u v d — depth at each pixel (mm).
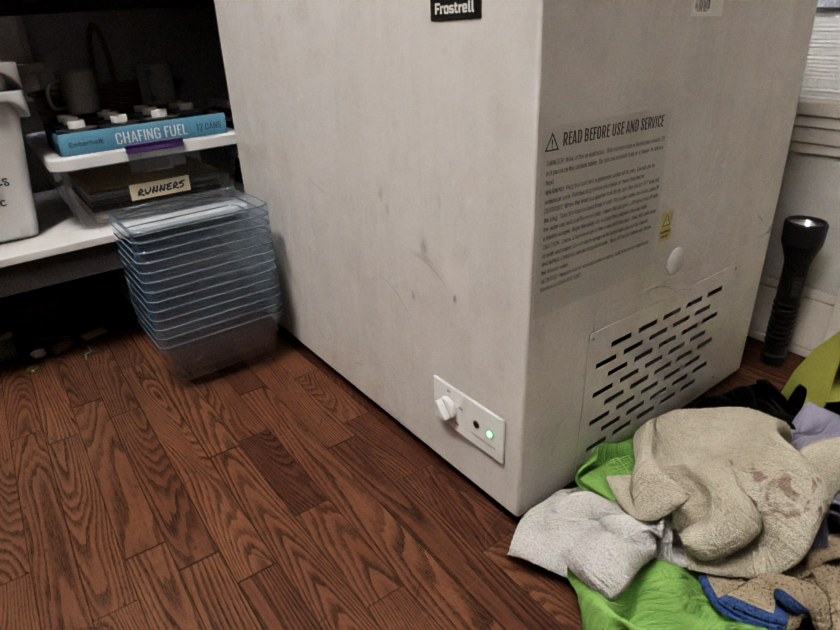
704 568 689
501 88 598
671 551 700
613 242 721
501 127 615
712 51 714
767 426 751
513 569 758
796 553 658
